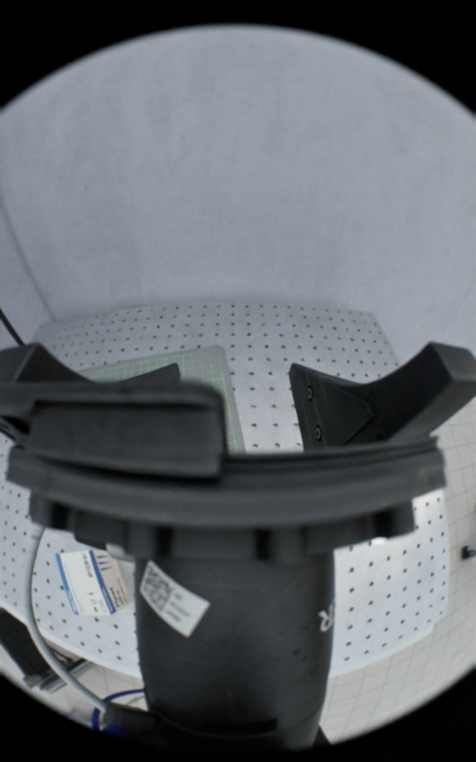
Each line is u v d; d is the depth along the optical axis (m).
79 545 0.355
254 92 0.243
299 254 0.781
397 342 1.117
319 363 0.640
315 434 0.106
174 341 0.689
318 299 0.956
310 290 0.920
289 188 0.557
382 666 0.394
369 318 0.777
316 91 0.203
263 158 0.469
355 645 0.218
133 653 0.215
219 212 0.652
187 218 0.669
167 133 0.373
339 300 0.945
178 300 0.993
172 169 0.498
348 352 0.668
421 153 0.275
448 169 0.266
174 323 0.738
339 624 0.263
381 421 0.056
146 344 0.685
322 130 0.341
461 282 0.680
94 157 0.389
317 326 0.732
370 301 0.922
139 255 0.786
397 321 0.992
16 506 0.374
